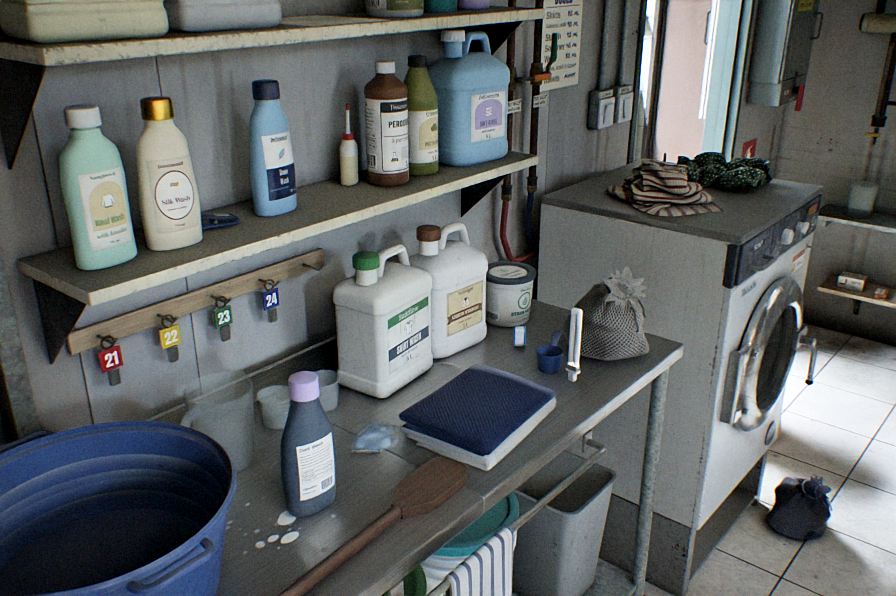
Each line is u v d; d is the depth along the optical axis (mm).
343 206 1560
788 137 3928
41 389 1376
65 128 1300
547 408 1595
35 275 1259
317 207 1554
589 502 1938
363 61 1751
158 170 1276
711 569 2484
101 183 1209
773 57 3349
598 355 1804
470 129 1819
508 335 1944
